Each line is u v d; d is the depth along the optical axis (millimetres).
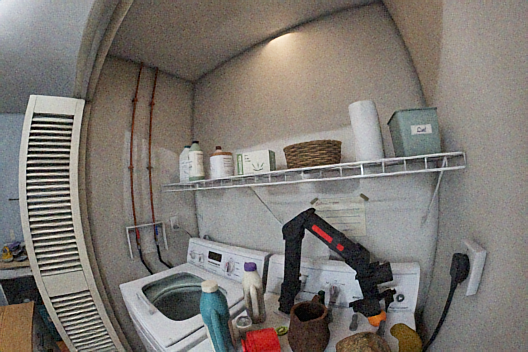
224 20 826
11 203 606
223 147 1254
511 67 75
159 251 1092
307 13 805
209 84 1354
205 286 438
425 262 596
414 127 440
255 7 752
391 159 454
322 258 882
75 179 613
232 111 1206
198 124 1422
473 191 291
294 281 601
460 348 156
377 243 733
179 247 1271
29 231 345
